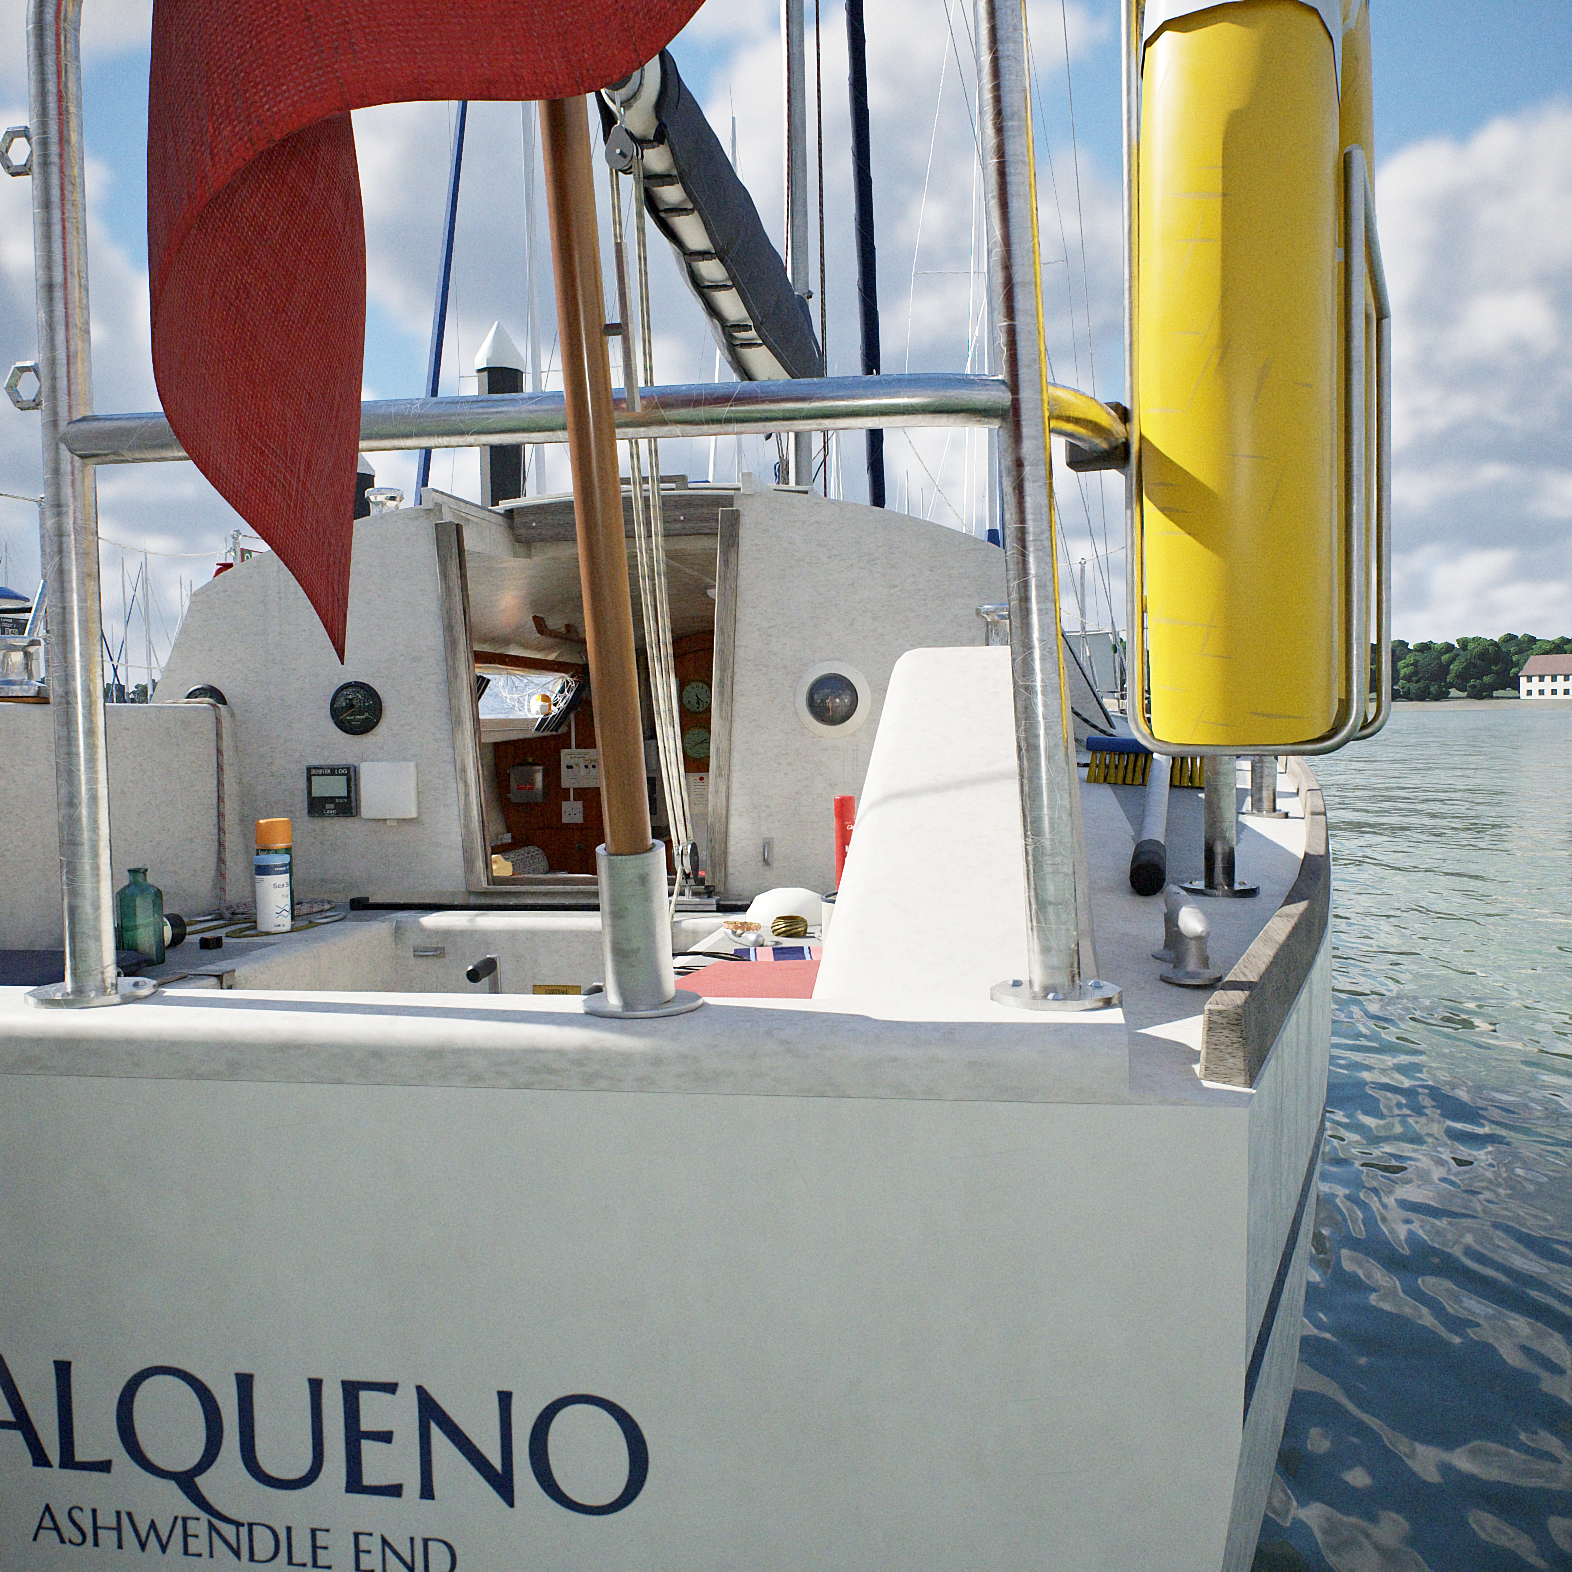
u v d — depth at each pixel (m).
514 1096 0.667
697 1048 0.651
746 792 2.848
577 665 5.235
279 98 0.290
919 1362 0.641
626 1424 0.665
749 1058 0.647
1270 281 0.666
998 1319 0.634
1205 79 0.674
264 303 0.403
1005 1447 0.636
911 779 0.909
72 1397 0.715
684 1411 0.661
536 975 2.680
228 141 0.294
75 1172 0.708
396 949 2.725
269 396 0.405
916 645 2.776
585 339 0.612
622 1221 0.661
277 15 0.294
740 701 2.840
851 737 2.807
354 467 0.471
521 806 5.736
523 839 5.661
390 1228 0.681
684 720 5.604
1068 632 9.760
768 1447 0.655
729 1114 0.650
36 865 2.398
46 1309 0.715
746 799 2.849
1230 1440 0.620
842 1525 0.651
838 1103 0.641
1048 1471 0.634
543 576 3.710
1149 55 0.699
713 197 3.224
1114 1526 0.630
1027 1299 0.631
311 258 0.421
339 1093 0.682
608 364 0.622
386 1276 0.683
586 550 0.636
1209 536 0.697
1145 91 0.699
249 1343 0.697
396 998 0.734
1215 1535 0.623
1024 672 0.686
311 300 0.422
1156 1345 0.623
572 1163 0.664
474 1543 0.682
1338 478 1.009
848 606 2.794
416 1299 0.681
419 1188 0.677
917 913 0.784
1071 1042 0.626
